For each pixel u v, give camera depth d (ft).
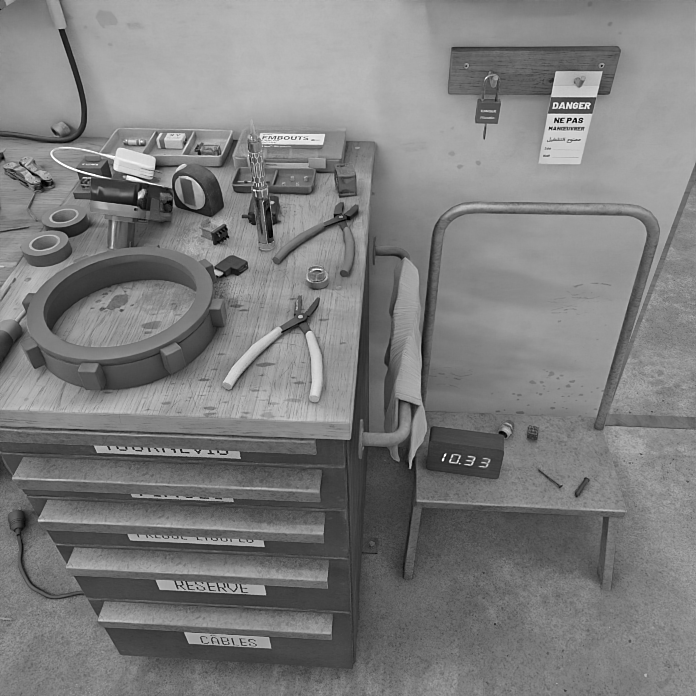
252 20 3.476
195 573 3.249
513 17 3.380
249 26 3.497
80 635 4.627
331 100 3.732
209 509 3.028
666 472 5.528
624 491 5.398
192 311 2.505
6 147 3.889
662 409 6.035
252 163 2.772
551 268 4.397
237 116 3.834
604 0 3.303
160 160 3.655
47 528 3.044
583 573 4.885
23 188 3.533
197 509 3.029
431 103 3.704
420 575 4.895
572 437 4.814
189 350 2.487
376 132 3.841
